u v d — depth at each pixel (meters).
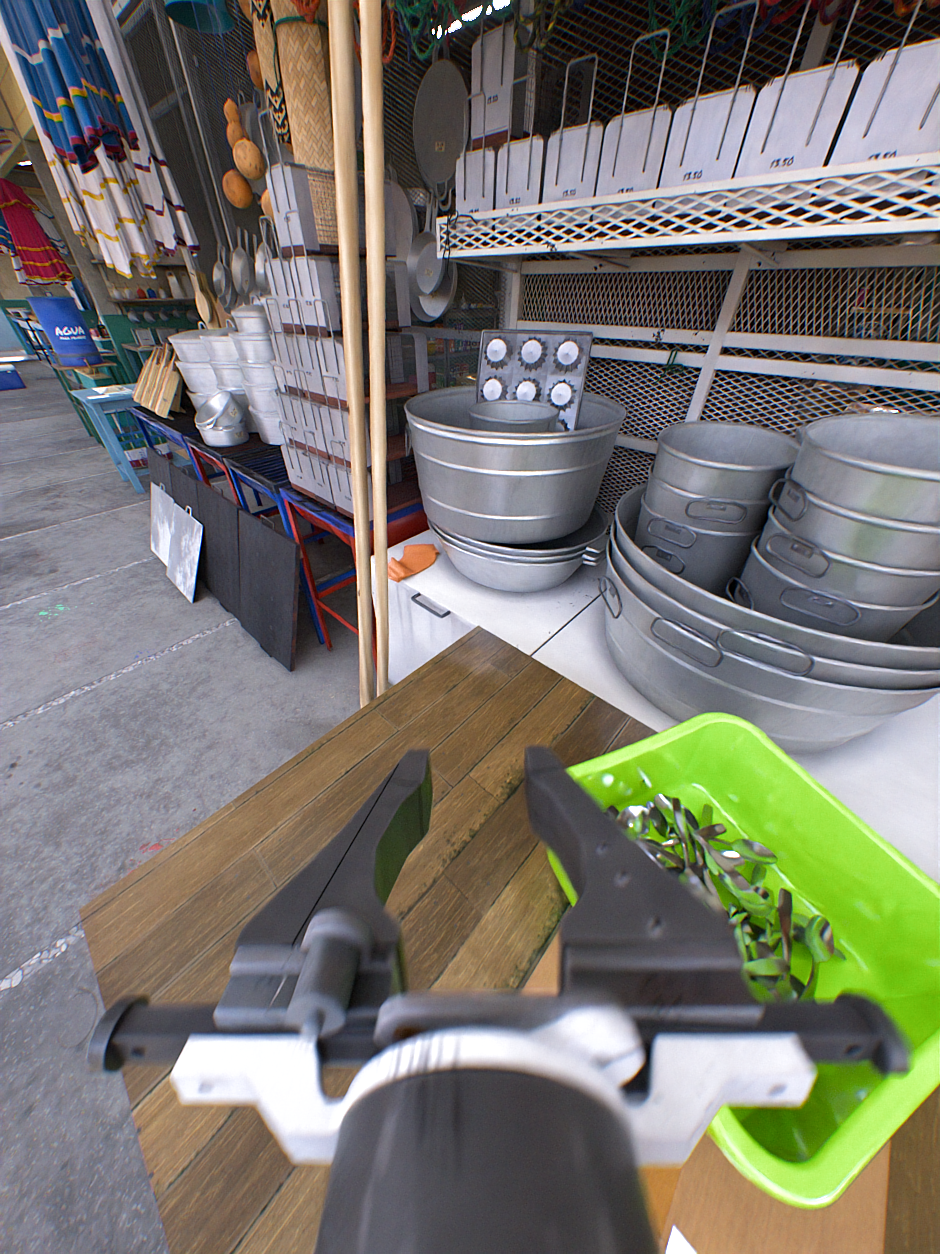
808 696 0.603
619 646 0.865
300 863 0.529
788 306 0.958
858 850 0.434
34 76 1.324
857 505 0.501
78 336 4.181
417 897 0.500
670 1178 0.340
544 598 1.117
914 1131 0.362
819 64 0.730
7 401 6.314
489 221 0.922
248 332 1.610
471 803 0.591
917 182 0.535
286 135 1.119
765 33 0.759
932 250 0.734
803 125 0.581
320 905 0.111
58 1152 0.828
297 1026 0.085
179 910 0.488
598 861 0.119
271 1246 0.317
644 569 0.704
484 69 0.824
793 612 0.613
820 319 0.876
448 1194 0.056
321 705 1.721
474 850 0.542
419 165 1.308
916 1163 0.348
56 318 4.027
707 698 0.708
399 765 0.165
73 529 2.969
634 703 0.834
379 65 0.466
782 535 0.589
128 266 1.881
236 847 0.544
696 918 0.102
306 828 0.563
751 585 0.672
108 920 0.480
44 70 1.286
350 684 1.813
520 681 0.776
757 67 0.834
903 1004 0.379
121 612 2.210
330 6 0.462
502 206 0.900
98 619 2.163
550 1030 0.077
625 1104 0.076
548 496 0.918
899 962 0.413
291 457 1.365
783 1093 0.082
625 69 0.963
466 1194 0.055
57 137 1.403
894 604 0.546
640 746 0.514
